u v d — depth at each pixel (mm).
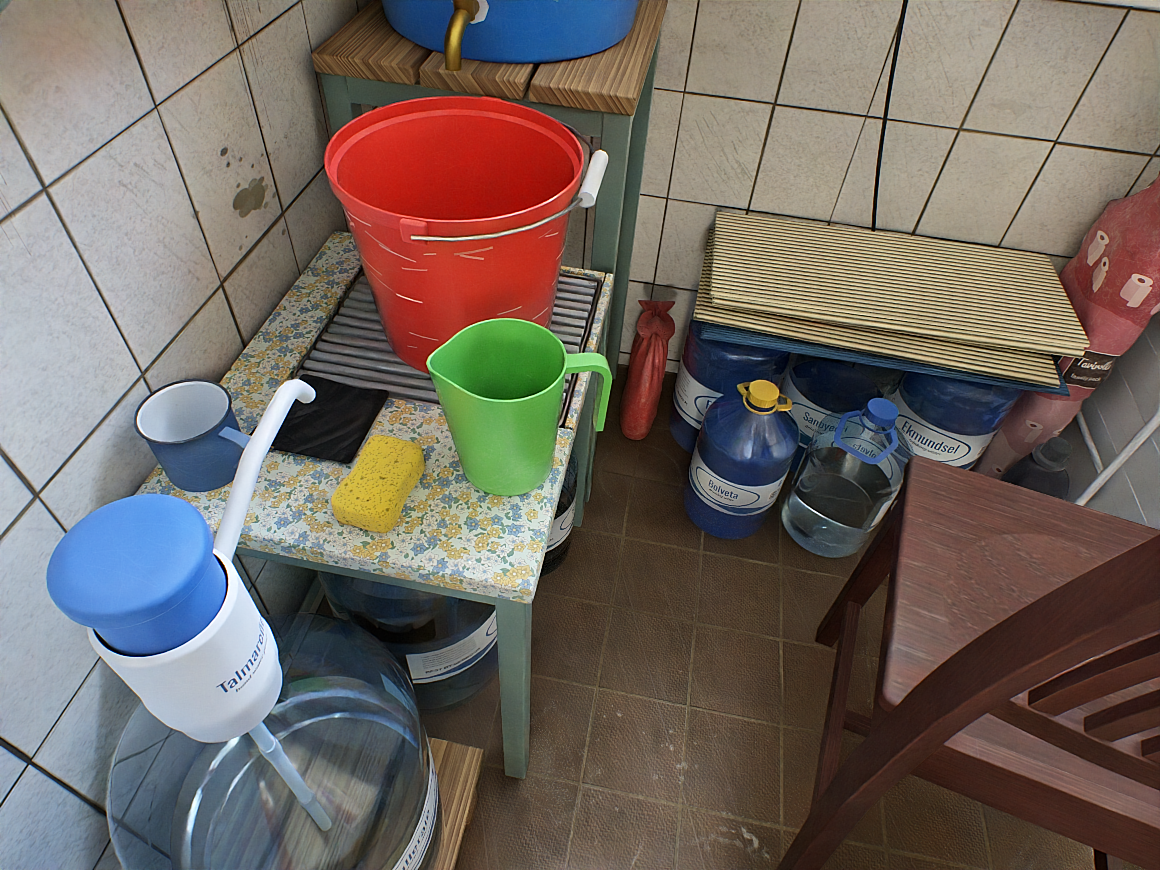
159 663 440
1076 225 1320
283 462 774
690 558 1404
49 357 621
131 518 434
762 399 1231
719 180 1383
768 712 1210
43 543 650
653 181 1409
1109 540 907
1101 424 1397
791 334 1200
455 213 951
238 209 852
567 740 1161
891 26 1148
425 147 884
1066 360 1284
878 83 1212
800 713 1212
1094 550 896
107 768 792
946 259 1305
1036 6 1094
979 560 878
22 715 660
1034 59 1145
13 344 584
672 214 1451
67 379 645
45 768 700
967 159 1272
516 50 897
